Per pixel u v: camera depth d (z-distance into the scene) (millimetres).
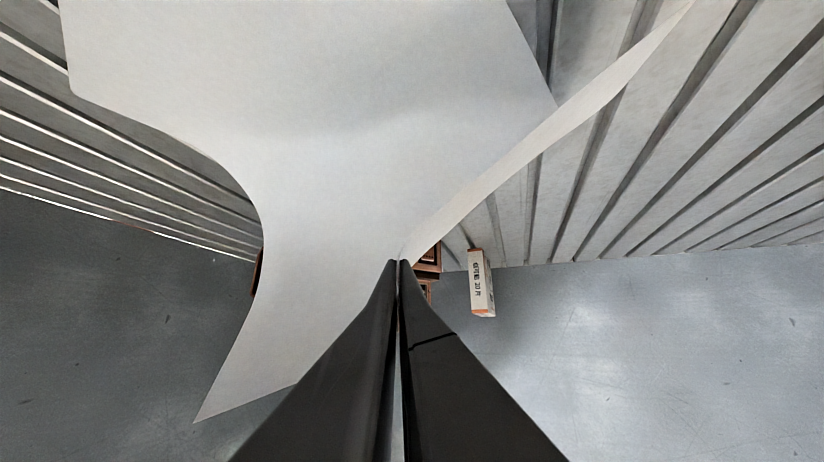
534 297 514
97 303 320
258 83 156
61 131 195
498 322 520
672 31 130
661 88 160
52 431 280
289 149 200
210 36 132
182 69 148
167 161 229
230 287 471
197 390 405
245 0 118
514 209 307
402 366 75
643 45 96
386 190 170
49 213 294
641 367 429
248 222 343
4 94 166
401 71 148
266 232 197
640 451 398
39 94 169
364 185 180
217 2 119
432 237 105
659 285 455
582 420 431
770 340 391
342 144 193
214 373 430
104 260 329
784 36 133
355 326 60
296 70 148
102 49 138
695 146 207
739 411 379
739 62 145
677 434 391
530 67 146
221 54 140
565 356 467
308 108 173
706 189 278
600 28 129
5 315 262
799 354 378
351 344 55
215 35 132
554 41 136
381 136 186
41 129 194
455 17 124
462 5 119
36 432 271
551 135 115
